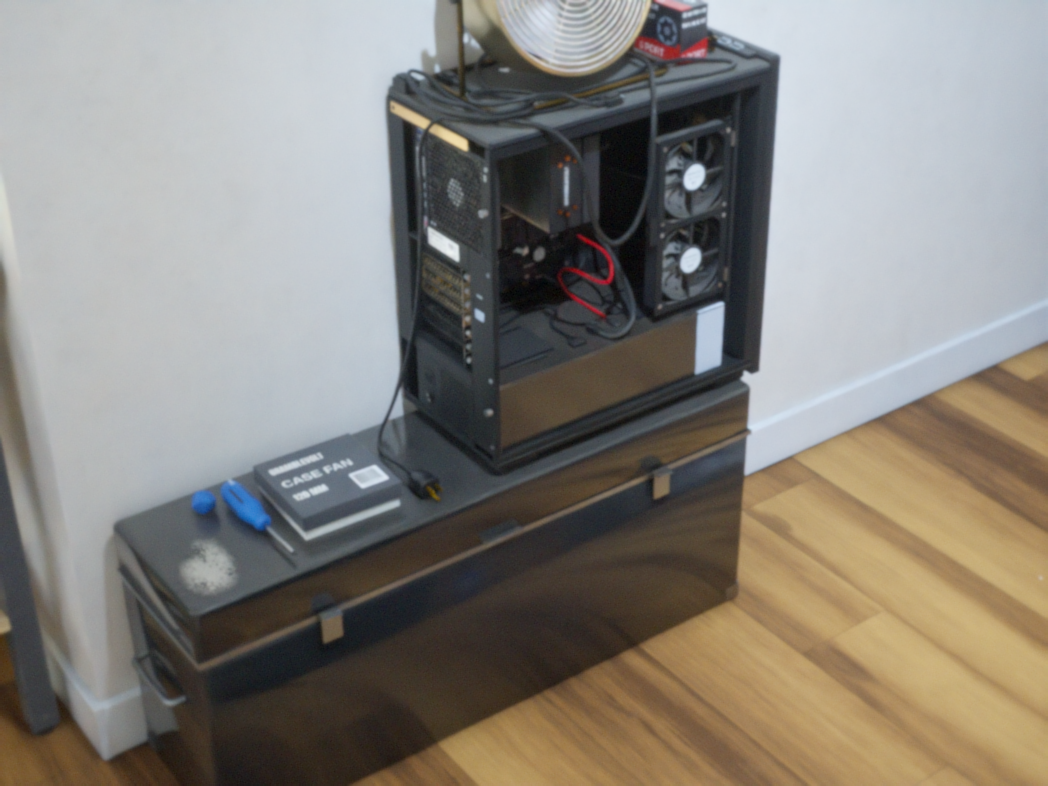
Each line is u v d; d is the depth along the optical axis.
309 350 2.229
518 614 2.309
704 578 2.528
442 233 2.112
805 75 2.572
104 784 2.261
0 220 1.930
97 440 2.090
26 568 2.207
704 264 2.312
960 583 2.621
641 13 2.097
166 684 2.148
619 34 2.117
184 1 1.911
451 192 2.066
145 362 2.084
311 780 2.204
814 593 2.605
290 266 2.154
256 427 2.230
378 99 2.126
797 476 2.886
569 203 2.111
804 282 2.779
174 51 1.930
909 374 3.045
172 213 2.018
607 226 2.399
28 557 2.350
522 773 2.273
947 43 2.741
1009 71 2.870
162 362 2.099
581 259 2.392
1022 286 3.170
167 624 2.057
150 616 2.109
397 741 2.272
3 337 2.084
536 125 1.982
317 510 2.083
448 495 2.174
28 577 2.215
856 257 2.834
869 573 2.647
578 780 2.260
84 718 2.315
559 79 2.128
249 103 2.018
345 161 2.136
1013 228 3.073
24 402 2.097
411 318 2.255
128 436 2.115
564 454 2.254
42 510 2.195
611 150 2.342
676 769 2.276
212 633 1.995
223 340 2.140
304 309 2.196
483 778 2.266
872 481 2.870
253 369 2.188
